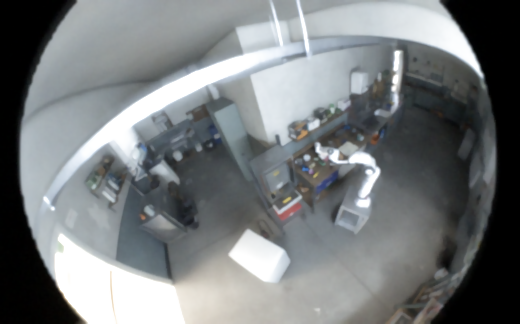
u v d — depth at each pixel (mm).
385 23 519
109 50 324
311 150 2302
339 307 1178
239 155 2833
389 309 830
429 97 3005
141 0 180
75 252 1430
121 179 2048
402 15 377
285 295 1519
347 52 1768
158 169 3412
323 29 950
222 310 1477
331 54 1658
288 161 2239
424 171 2051
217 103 2598
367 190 1335
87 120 478
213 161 4355
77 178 1147
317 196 2374
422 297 582
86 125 463
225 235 2474
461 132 2029
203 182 3749
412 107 3716
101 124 604
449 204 1310
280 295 1534
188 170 4364
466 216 646
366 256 1560
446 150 2043
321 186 1961
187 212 2857
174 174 3933
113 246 1266
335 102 2163
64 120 300
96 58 296
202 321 1340
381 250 1522
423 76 2811
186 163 4712
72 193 968
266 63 1065
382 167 2556
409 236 1443
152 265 1757
